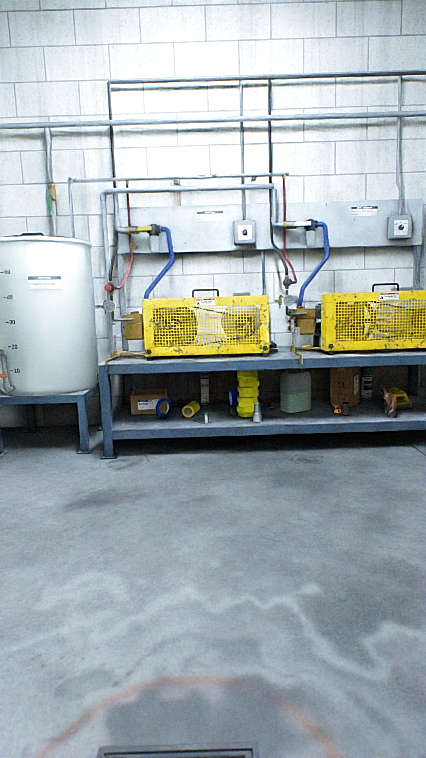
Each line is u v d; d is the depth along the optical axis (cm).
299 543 160.4
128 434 255.2
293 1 289.4
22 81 295.5
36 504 199.2
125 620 123.8
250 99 297.9
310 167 304.5
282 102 298.3
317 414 274.8
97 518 184.2
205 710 95.6
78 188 305.7
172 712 95.4
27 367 258.4
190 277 314.9
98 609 128.6
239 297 254.8
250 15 290.5
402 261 314.1
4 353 249.9
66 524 179.9
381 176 305.6
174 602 130.6
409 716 92.7
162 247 305.9
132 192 294.4
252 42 292.8
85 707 97.2
